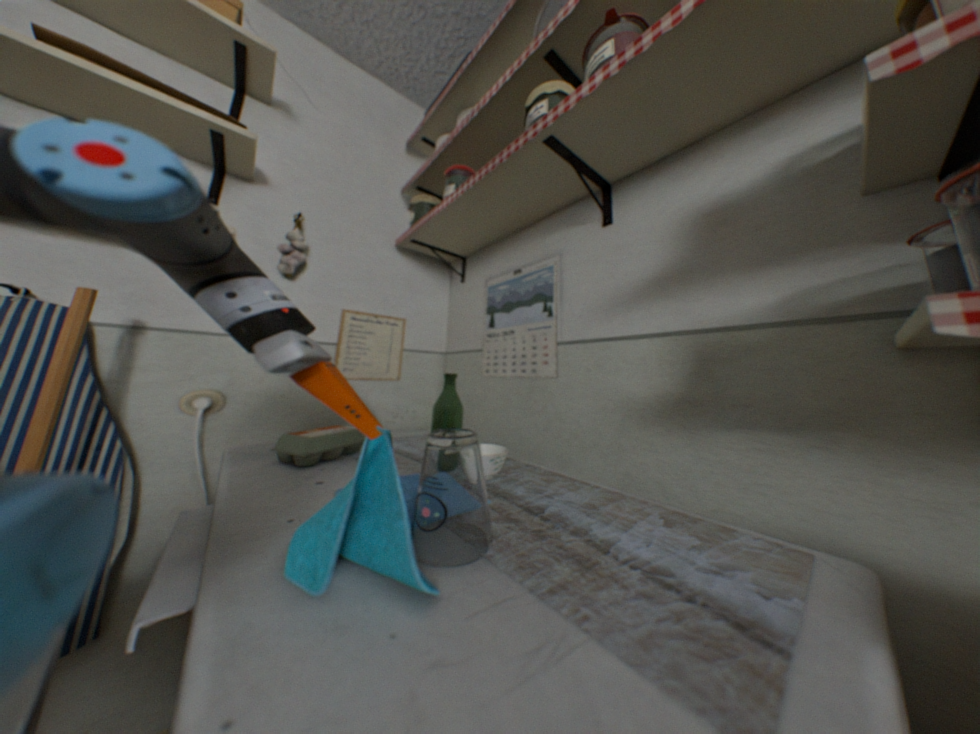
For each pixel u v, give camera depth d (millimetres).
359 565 277
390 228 1105
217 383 750
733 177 531
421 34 991
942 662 315
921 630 326
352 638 200
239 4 730
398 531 251
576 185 726
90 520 116
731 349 493
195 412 711
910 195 380
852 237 412
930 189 369
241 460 593
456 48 1031
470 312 1096
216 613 218
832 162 438
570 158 628
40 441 483
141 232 182
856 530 369
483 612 225
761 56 430
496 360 934
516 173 689
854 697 170
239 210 823
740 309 493
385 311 1054
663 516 390
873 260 394
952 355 339
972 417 324
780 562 295
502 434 867
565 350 745
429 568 275
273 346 222
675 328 563
